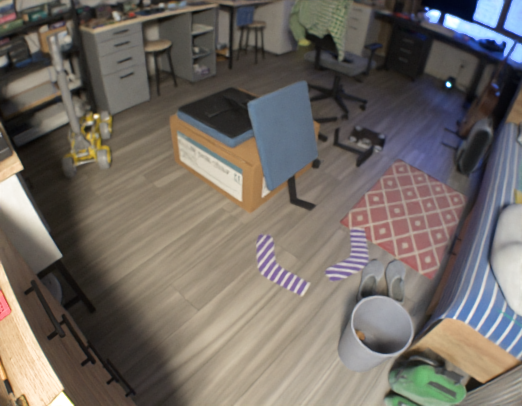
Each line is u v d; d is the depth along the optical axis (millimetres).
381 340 1189
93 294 1275
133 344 1139
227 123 1604
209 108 1714
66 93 1491
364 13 3609
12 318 396
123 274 1369
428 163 2228
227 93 1871
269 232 1628
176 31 2622
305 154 1679
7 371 335
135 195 1748
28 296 537
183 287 1356
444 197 1942
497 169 1491
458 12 2968
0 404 297
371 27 3799
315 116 2574
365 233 1661
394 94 3148
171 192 1788
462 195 1977
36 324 451
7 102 1942
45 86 2132
